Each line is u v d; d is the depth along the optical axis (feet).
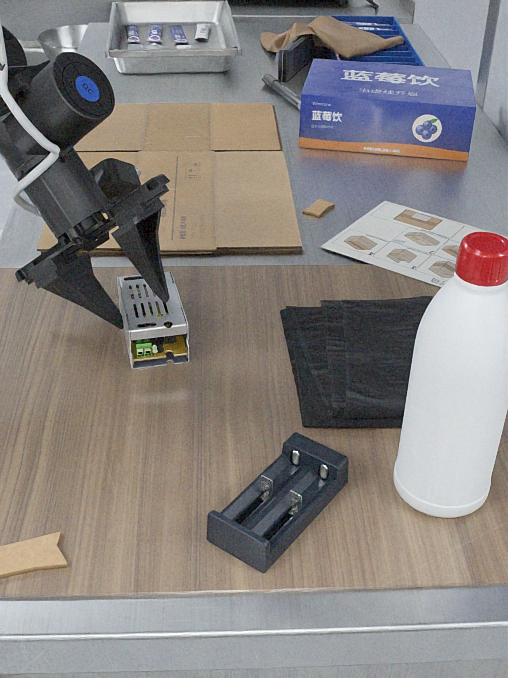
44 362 2.481
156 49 4.508
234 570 1.875
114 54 4.485
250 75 4.636
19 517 1.990
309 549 1.928
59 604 1.803
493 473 2.136
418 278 2.892
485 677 2.256
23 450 2.176
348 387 2.364
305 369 2.436
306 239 3.131
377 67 4.005
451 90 3.762
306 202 3.379
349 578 1.862
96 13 11.982
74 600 1.812
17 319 2.660
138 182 2.711
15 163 2.394
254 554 1.854
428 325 1.793
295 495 1.956
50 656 1.769
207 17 5.395
